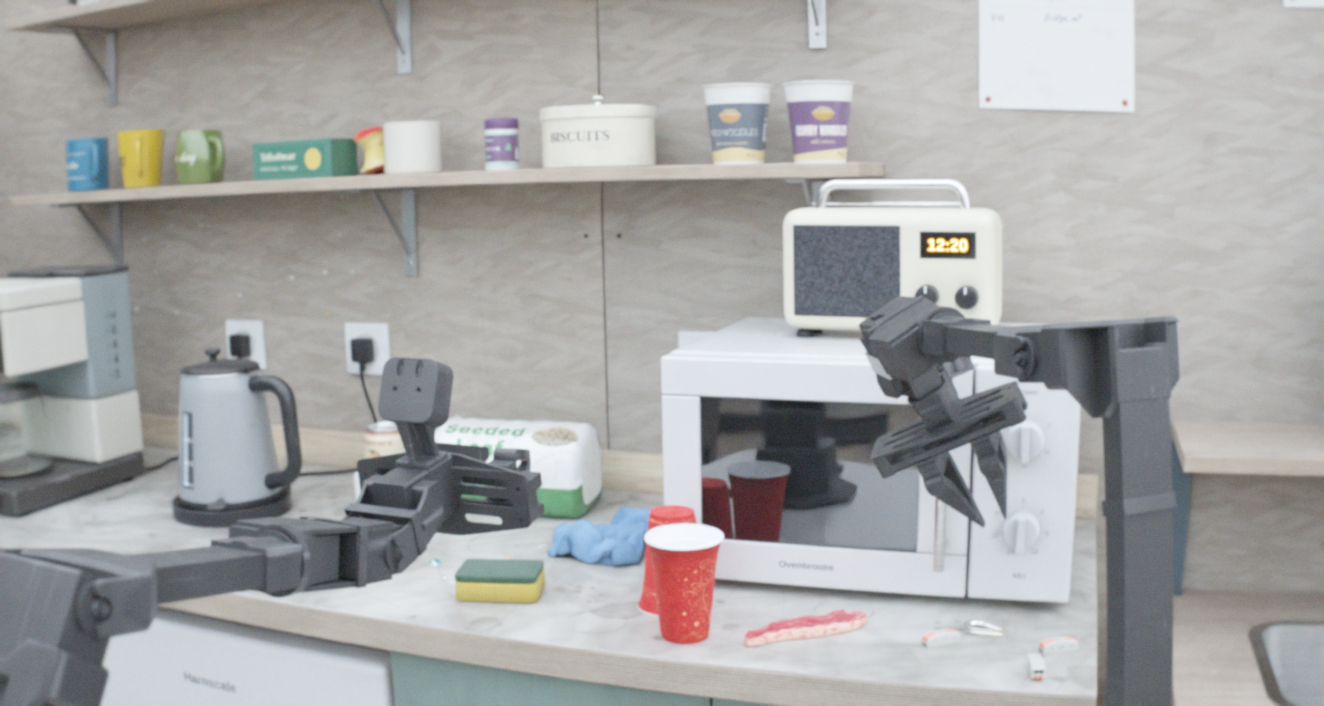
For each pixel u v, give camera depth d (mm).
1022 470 1218
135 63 2056
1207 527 1524
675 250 1742
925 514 1261
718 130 1555
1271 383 1471
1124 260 1523
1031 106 1536
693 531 1242
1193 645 1344
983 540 1242
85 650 508
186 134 1858
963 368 1128
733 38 1670
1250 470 1293
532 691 1249
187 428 1628
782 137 1665
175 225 2064
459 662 1277
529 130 1797
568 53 1759
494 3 1790
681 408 1342
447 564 1466
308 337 1988
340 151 1790
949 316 957
